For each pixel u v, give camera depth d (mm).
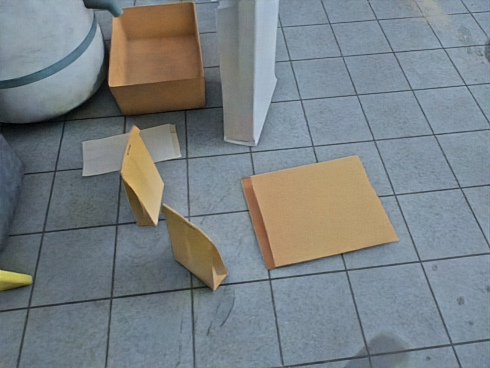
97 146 882
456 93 978
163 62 1040
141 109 921
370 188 819
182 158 867
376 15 1159
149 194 732
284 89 987
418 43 1087
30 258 736
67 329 665
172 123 924
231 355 642
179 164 857
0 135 756
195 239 583
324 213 773
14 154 804
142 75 1012
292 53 1064
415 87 990
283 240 738
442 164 857
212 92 981
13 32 697
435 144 888
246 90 750
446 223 777
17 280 658
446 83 998
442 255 739
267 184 816
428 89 986
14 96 799
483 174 842
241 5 609
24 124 922
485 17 1154
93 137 900
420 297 695
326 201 790
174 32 1088
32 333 662
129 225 775
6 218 753
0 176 743
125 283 710
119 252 743
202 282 711
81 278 715
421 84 996
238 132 860
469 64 1039
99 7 827
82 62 847
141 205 730
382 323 670
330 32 1115
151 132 901
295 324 670
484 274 718
